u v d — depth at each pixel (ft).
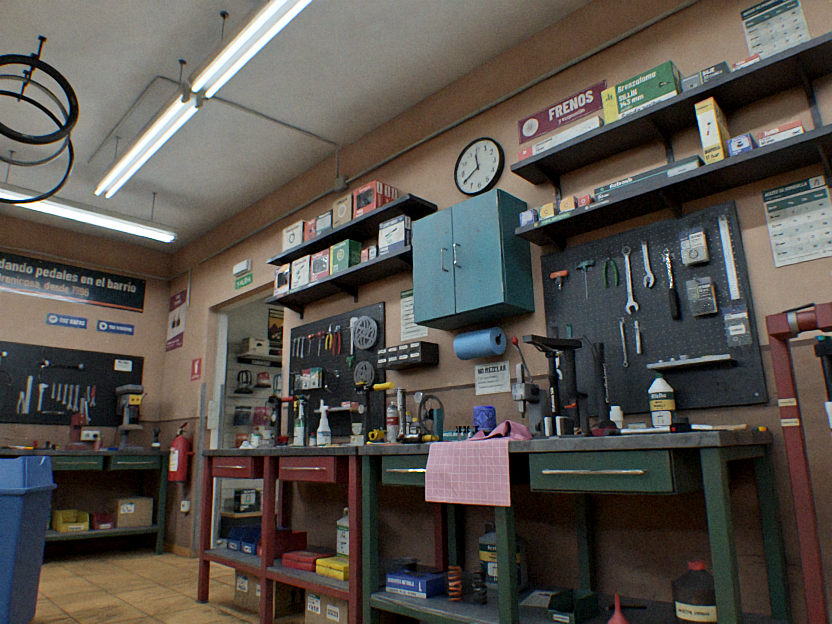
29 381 15.778
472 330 9.463
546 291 8.476
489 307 8.325
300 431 11.609
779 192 6.432
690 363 6.568
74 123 9.494
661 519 6.810
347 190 12.709
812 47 5.754
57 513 14.678
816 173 6.186
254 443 11.621
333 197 13.064
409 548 9.660
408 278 10.793
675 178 6.651
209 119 11.824
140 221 14.516
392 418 9.855
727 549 4.498
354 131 12.451
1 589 8.027
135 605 10.256
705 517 6.456
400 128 11.719
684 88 6.818
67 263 17.173
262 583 9.121
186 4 8.675
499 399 8.845
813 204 6.154
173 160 13.444
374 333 11.138
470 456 6.468
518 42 9.741
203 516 10.908
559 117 8.872
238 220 16.414
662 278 7.241
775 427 6.098
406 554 9.686
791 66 6.070
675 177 6.653
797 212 6.263
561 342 6.389
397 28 9.369
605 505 7.348
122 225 14.178
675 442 4.912
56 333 16.593
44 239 16.803
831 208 6.018
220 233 17.159
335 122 12.087
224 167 13.865
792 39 6.552
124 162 11.073
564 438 5.700
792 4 6.600
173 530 16.300
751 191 6.672
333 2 8.765
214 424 16.220
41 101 10.922
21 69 9.944
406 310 10.668
